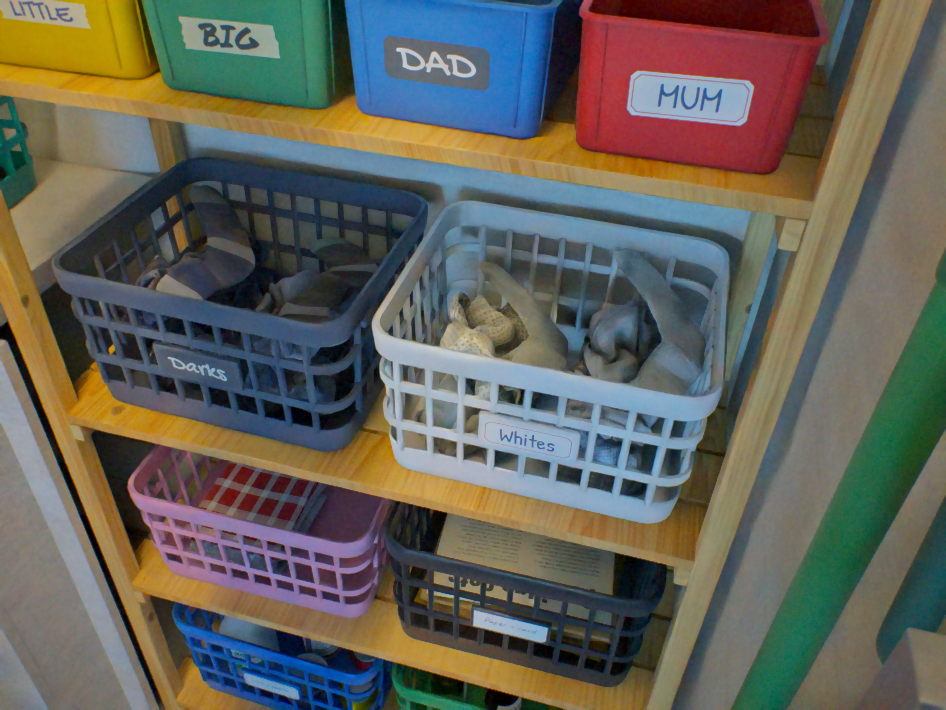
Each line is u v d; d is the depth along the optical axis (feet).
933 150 1.635
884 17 1.711
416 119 2.261
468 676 3.778
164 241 4.288
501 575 3.339
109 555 3.967
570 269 3.729
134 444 5.464
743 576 2.730
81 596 4.167
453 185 3.627
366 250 3.778
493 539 4.133
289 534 3.580
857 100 1.823
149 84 2.437
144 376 3.549
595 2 2.093
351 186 3.610
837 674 1.591
